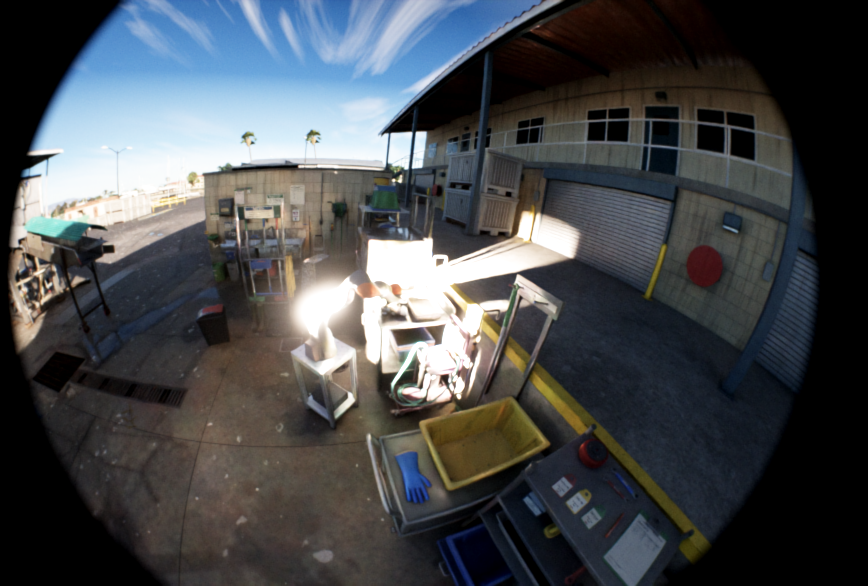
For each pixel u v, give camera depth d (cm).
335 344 190.5
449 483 79.6
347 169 446.9
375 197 330.5
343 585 62.2
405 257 272.9
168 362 195.3
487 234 568.7
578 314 211.5
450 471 103.1
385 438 120.2
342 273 532.1
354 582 65.7
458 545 88.4
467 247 419.9
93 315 193.6
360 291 157.0
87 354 127.8
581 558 31.5
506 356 161.4
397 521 100.7
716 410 68.7
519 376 146.8
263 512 97.6
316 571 67.7
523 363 143.3
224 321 251.5
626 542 28.9
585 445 74.3
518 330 178.8
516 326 184.4
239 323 306.6
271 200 422.5
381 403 224.2
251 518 89.4
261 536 79.5
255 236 432.4
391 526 110.3
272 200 423.2
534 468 67.4
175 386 170.3
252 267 282.7
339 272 529.0
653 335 173.6
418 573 76.6
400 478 98.1
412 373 271.1
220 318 245.3
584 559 30.3
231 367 225.5
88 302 212.8
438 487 94.2
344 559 80.9
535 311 211.7
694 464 45.3
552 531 56.2
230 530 73.5
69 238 107.0
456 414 117.9
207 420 152.7
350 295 162.5
